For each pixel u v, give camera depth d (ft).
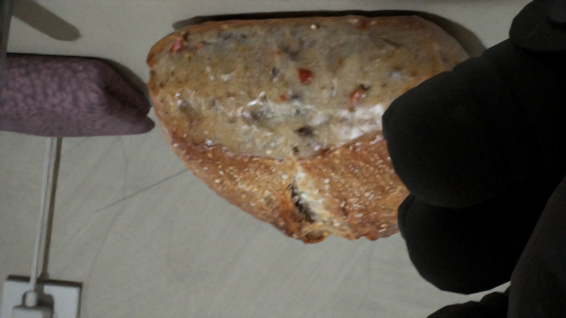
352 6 1.121
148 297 2.398
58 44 1.492
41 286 2.426
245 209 1.297
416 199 0.297
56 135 1.868
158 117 1.203
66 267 2.455
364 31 1.082
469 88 0.239
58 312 2.405
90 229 2.458
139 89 1.904
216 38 1.153
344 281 2.307
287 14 1.187
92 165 2.485
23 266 2.479
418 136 0.239
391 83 1.044
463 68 0.248
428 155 0.238
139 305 2.399
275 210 1.226
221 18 1.236
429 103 0.241
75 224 2.468
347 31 1.089
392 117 0.257
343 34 1.084
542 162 0.242
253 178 1.177
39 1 1.210
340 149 1.081
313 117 1.082
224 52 1.130
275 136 1.111
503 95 0.232
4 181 2.529
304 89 1.081
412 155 0.241
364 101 1.055
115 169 2.470
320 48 1.085
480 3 1.057
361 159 1.083
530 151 0.234
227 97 1.117
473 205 0.274
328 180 1.127
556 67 0.229
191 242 2.399
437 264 0.277
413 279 2.275
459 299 2.246
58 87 1.533
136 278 2.412
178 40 1.167
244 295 2.350
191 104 1.153
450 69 1.060
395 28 1.076
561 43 0.228
